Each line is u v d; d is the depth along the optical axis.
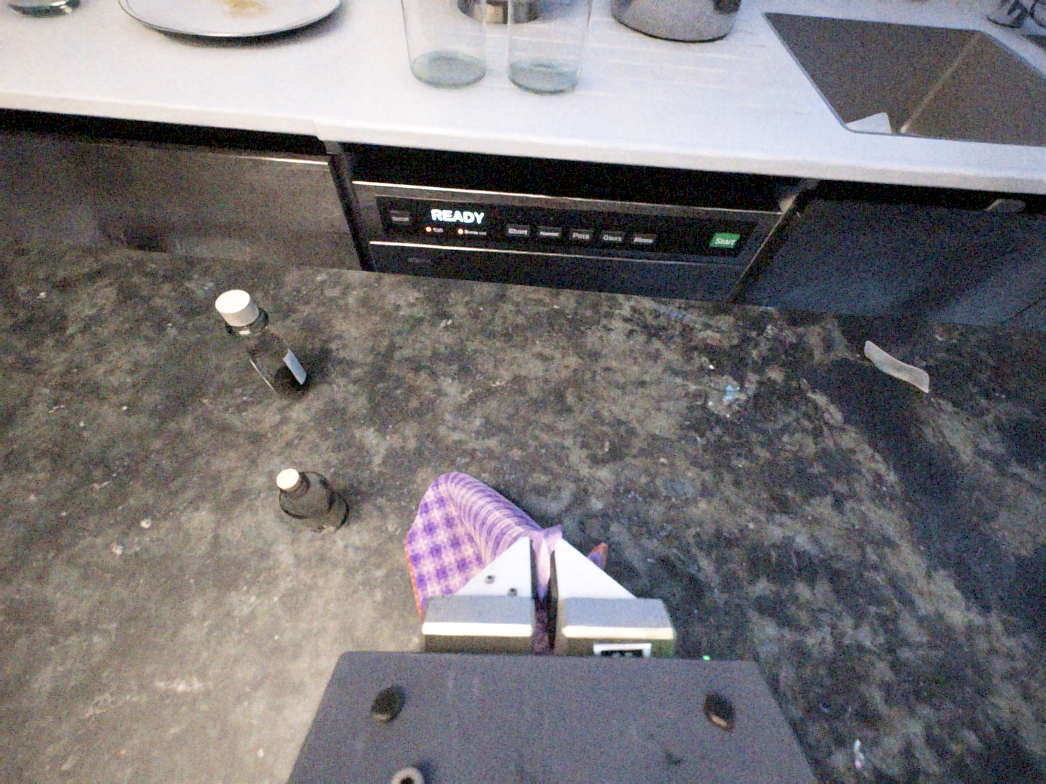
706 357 0.548
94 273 0.550
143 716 0.325
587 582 0.129
